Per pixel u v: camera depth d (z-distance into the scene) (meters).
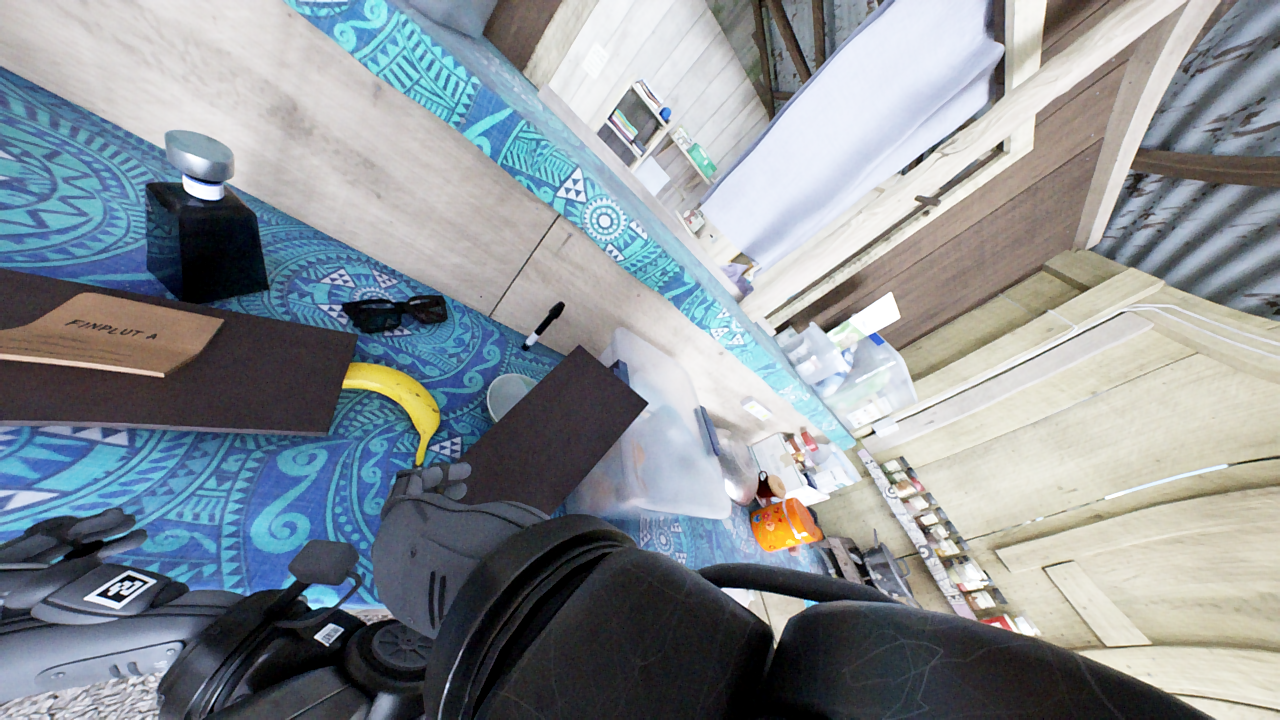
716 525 0.740
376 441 0.335
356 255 0.448
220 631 0.129
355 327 0.385
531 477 0.351
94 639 0.110
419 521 0.101
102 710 0.415
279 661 0.132
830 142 0.727
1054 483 0.861
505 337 0.590
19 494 0.158
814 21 1.729
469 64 0.302
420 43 0.268
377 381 0.349
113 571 0.121
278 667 0.132
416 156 0.376
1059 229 0.940
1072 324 0.903
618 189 0.508
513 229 0.469
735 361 0.796
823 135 0.707
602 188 0.411
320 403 0.282
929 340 1.309
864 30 0.569
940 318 1.240
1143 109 0.624
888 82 0.644
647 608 0.056
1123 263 0.945
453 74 0.291
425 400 0.377
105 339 0.197
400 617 0.096
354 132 0.345
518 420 0.378
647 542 0.547
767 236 0.839
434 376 0.436
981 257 1.004
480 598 0.060
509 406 0.492
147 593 0.124
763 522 0.834
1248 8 0.603
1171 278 0.834
